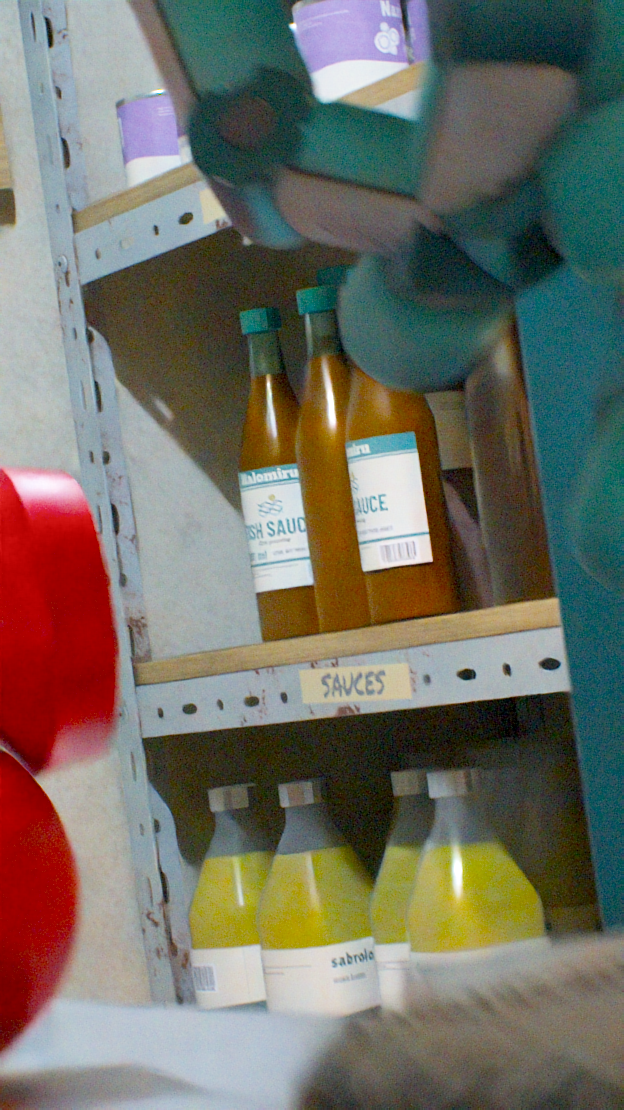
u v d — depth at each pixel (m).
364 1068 0.256
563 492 1.203
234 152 0.445
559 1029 0.254
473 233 0.431
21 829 0.510
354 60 2.309
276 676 2.413
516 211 0.430
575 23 0.419
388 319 0.449
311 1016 0.558
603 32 0.480
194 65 0.452
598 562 0.441
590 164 0.427
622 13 0.479
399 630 2.265
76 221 2.629
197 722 2.528
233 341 2.768
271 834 2.739
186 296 2.751
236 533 2.752
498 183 0.432
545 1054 0.243
